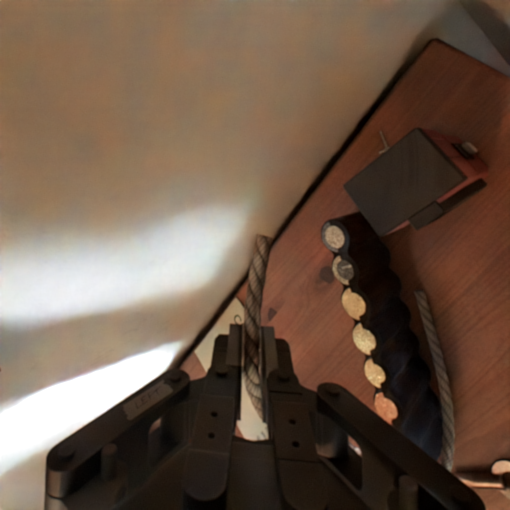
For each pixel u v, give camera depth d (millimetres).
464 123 374
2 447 410
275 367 172
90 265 309
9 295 272
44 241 260
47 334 331
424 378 354
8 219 230
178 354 585
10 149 203
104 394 498
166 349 539
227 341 197
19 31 171
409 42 420
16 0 163
